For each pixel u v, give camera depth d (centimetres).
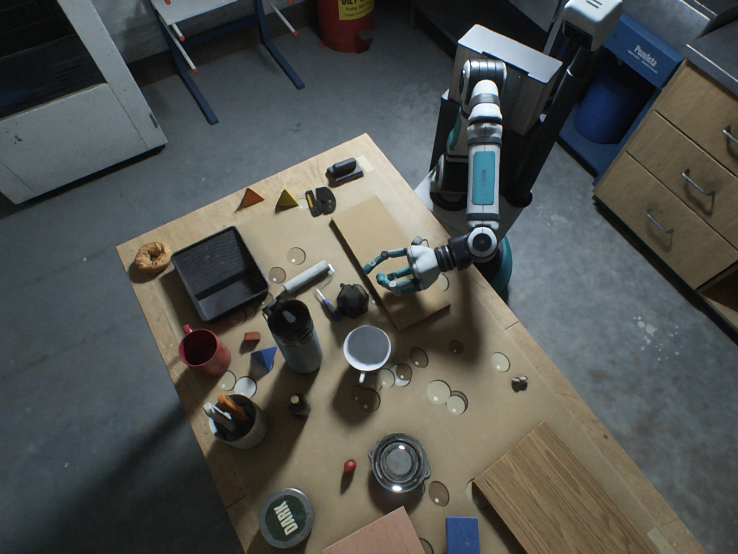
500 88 105.0
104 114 205.7
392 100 263.7
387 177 127.1
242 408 88.8
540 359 104.1
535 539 86.1
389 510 89.8
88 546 162.0
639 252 219.8
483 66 104.4
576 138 239.5
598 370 193.2
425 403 99.2
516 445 93.6
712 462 177.4
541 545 85.6
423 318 106.5
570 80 107.5
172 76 270.3
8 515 166.0
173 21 206.6
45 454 175.4
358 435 96.0
